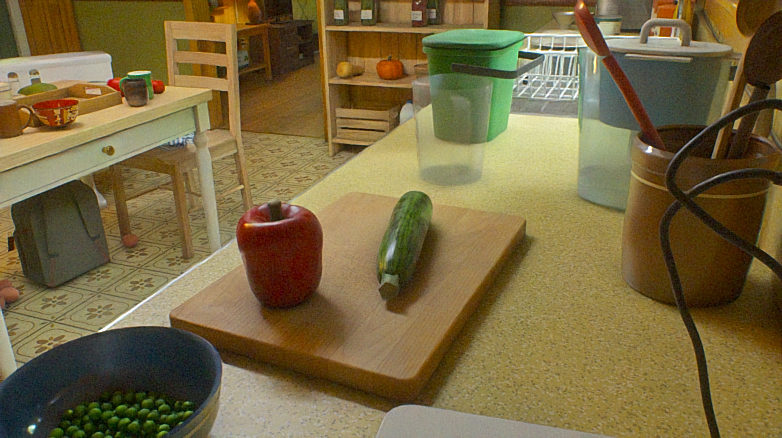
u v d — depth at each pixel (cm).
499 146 114.3
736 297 62.9
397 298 60.7
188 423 39.2
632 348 56.3
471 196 91.5
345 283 63.6
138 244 296.7
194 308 59.6
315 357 52.3
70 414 45.7
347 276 65.0
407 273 61.1
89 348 48.2
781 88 85.1
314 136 463.3
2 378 184.6
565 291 65.8
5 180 176.0
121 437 44.2
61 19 478.6
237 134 296.3
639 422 47.5
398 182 97.5
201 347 47.3
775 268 38.1
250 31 631.1
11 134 186.8
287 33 696.4
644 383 51.8
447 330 55.5
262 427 47.8
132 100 219.9
